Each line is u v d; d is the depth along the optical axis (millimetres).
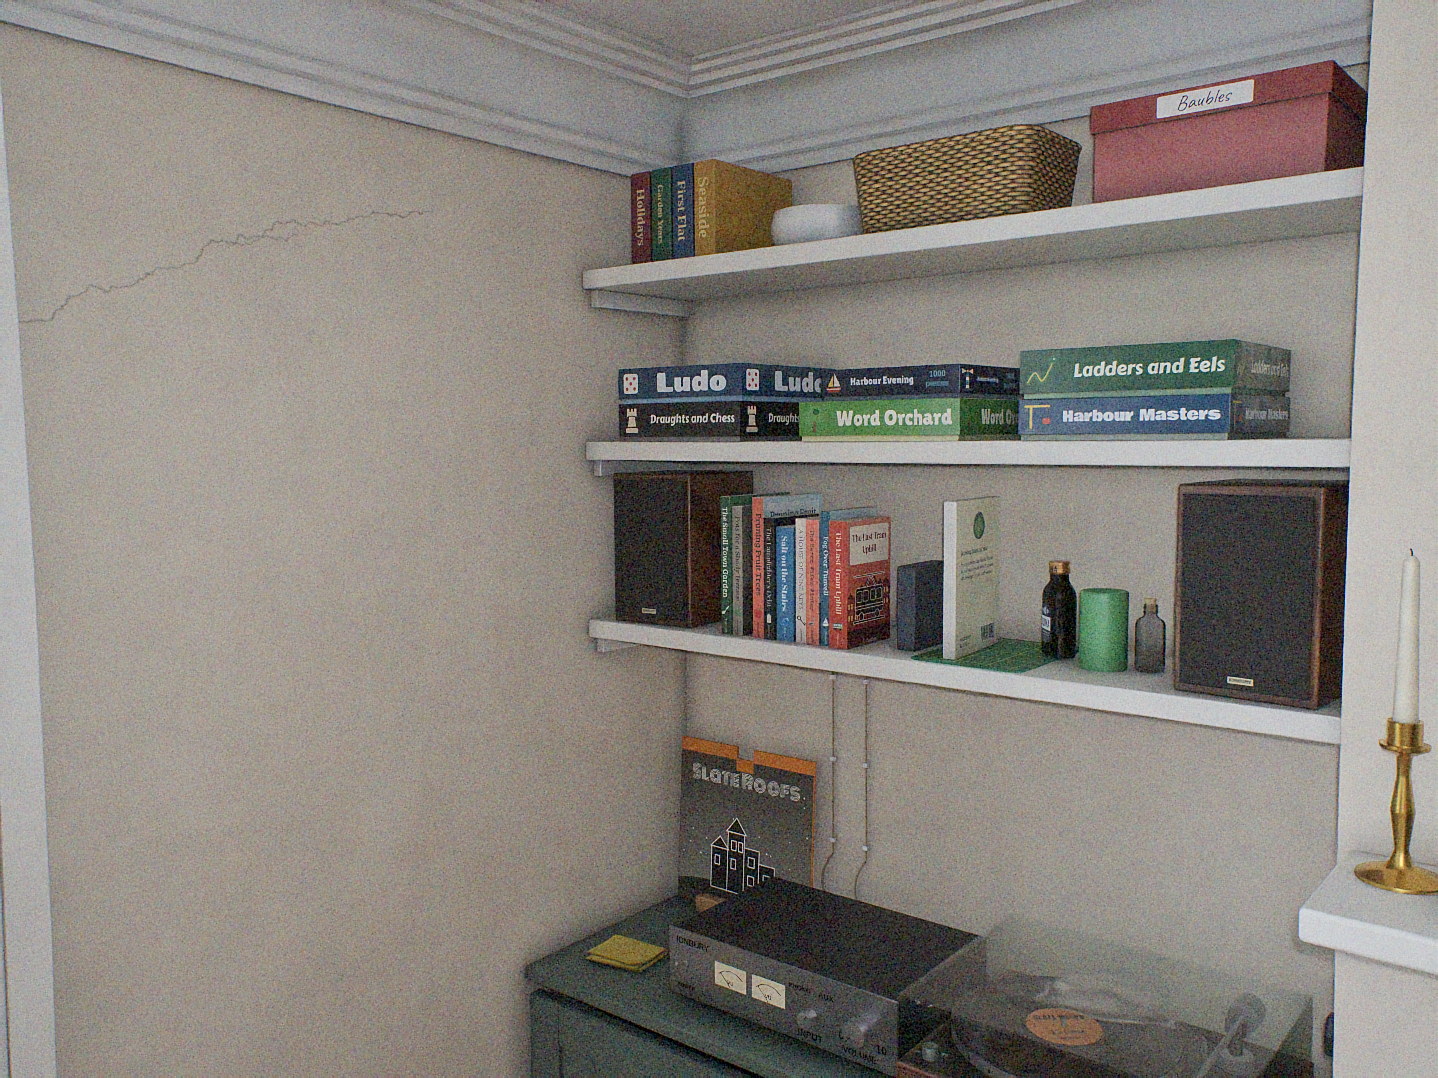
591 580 2156
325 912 1761
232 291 1604
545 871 2102
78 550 1468
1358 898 1153
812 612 1868
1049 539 1878
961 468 1965
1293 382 1644
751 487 2176
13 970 1320
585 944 2146
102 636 1495
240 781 1646
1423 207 1209
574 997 1990
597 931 2213
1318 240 1614
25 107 1403
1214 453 1452
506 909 2035
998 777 1964
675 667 2350
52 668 1452
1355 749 1282
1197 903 1777
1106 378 1524
